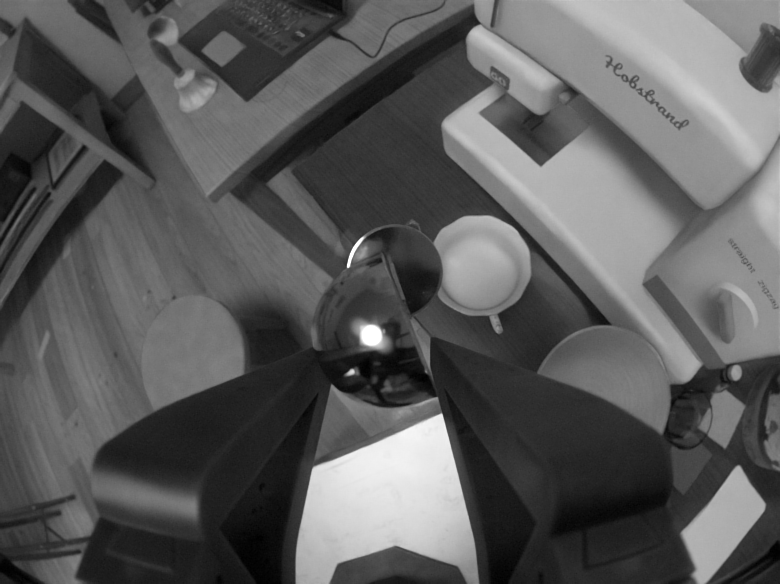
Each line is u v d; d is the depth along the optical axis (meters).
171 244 1.444
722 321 0.224
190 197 1.476
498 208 0.480
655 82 0.194
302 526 0.482
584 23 0.207
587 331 0.366
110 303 1.449
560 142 0.402
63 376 1.432
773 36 0.122
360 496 0.480
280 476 0.084
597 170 0.389
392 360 0.080
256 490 0.081
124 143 1.655
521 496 0.053
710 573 0.319
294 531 0.078
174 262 1.422
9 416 1.479
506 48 0.301
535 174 0.400
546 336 0.439
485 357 0.094
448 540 0.449
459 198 0.491
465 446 0.090
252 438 0.061
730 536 0.327
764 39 0.130
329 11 0.591
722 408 0.375
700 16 0.183
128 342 1.390
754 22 0.257
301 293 1.301
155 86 0.657
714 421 0.374
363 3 0.603
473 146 0.421
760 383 0.355
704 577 0.320
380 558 0.448
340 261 1.096
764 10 0.228
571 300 0.442
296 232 0.845
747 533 0.323
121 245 1.502
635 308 0.355
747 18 0.262
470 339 0.453
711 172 0.201
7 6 0.739
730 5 0.272
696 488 0.361
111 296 1.456
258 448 0.063
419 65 0.683
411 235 0.214
